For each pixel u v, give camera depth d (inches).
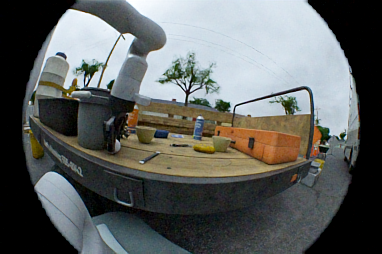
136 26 4.80
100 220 6.27
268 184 8.59
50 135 4.34
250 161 13.75
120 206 19.58
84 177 5.65
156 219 19.63
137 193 6.42
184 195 7.16
